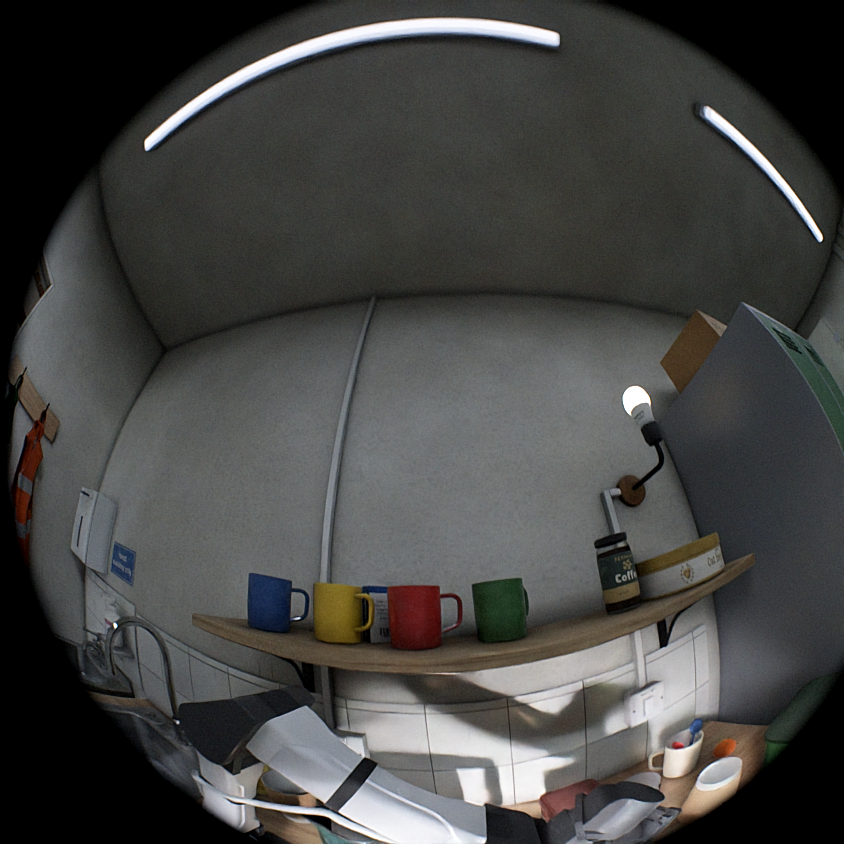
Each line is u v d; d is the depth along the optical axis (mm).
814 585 135
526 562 513
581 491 600
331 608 336
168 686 175
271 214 658
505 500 590
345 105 390
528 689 364
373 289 1018
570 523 558
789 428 265
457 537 543
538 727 306
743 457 392
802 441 232
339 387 769
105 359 516
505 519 566
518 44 211
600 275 1002
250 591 325
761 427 340
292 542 516
